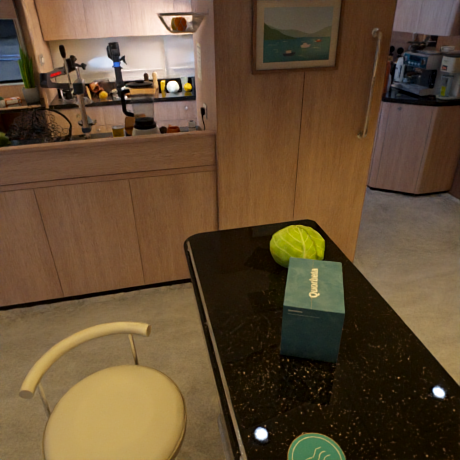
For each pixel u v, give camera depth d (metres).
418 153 3.552
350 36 2.050
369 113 2.227
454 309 2.409
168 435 0.962
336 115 2.251
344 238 2.708
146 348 2.184
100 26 3.545
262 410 0.725
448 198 3.739
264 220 2.492
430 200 3.708
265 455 0.652
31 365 2.092
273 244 1.045
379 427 0.691
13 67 5.609
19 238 2.244
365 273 2.742
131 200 2.281
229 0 1.845
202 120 2.456
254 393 0.757
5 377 2.025
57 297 2.491
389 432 0.682
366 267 2.803
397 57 4.049
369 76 2.180
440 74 3.385
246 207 2.416
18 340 2.251
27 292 2.426
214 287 1.037
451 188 3.768
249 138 2.202
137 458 0.910
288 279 0.838
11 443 1.718
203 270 1.103
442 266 2.797
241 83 2.046
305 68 2.065
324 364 0.814
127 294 2.589
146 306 2.484
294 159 2.328
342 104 2.226
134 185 2.241
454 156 3.602
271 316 0.938
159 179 2.256
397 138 3.569
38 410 1.856
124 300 2.539
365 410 0.720
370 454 0.649
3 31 5.348
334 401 0.738
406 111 3.434
